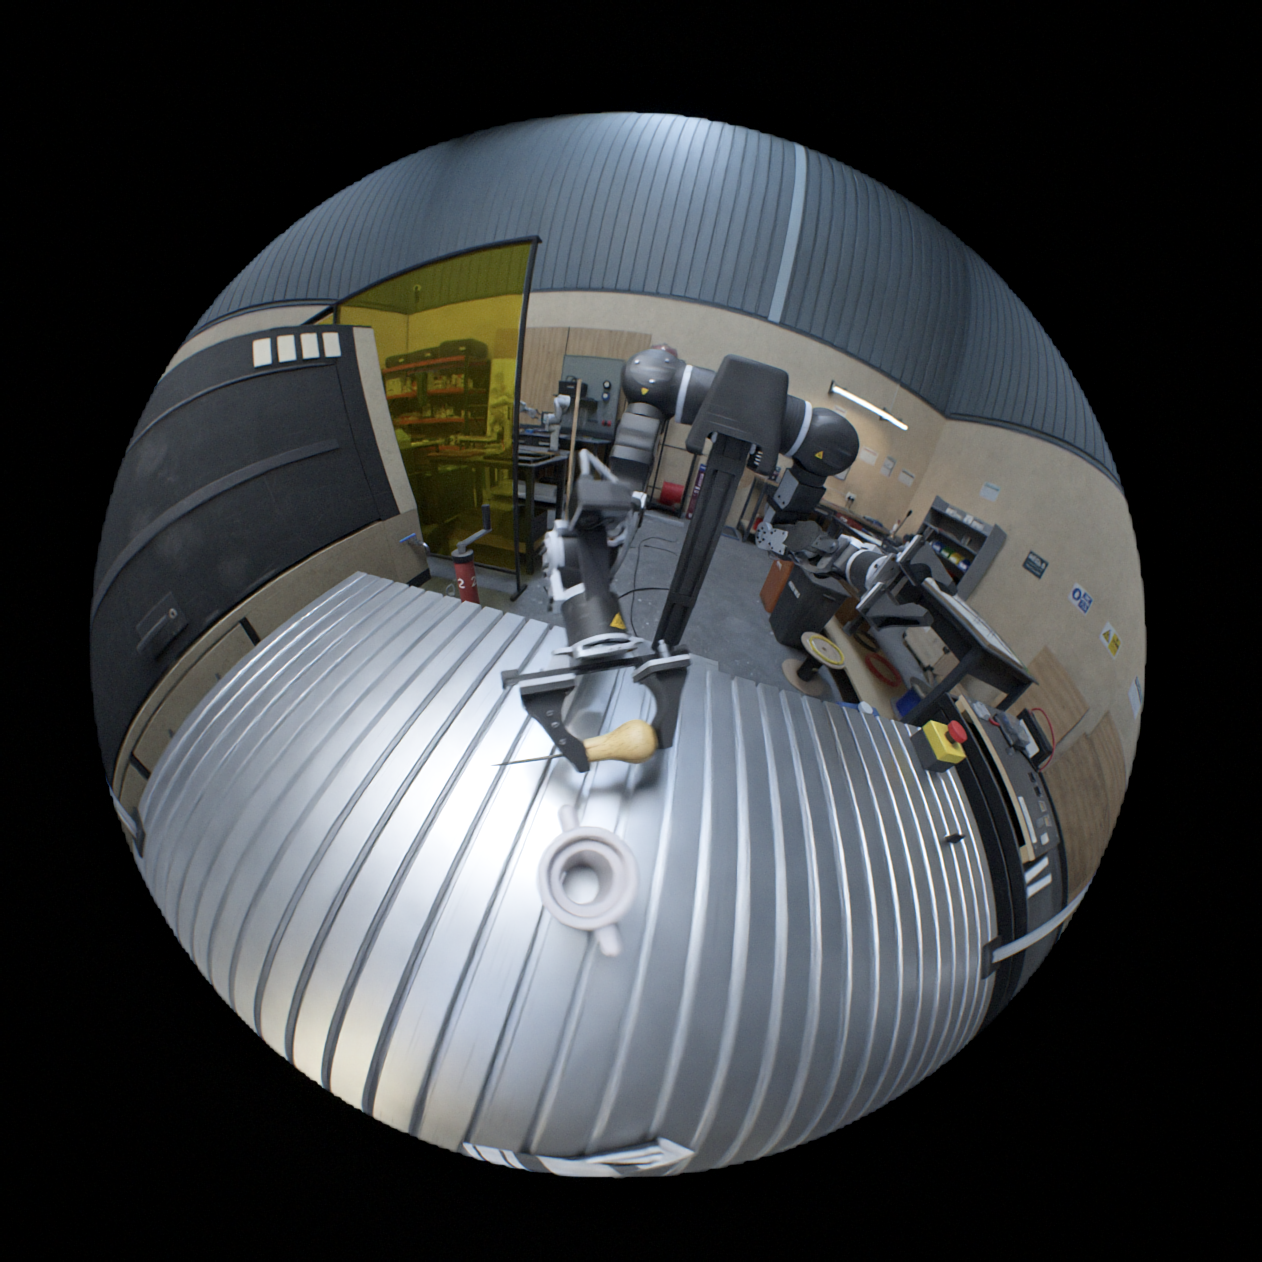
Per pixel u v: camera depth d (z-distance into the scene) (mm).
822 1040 87
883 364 2114
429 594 445
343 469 552
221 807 124
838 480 3361
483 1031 96
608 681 372
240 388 189
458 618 413
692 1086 73
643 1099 65
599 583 239
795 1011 117
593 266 2187
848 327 1980
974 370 1301
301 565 499
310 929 103
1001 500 1534
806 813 270
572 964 150
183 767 114
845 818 262
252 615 391
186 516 183
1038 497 1000
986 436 1532
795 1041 93
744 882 214
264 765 181
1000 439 1325
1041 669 1084
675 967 155
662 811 258
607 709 353
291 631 320
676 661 247
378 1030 66
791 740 351
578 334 2858
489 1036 94
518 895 183
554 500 3237
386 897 153
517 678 219
